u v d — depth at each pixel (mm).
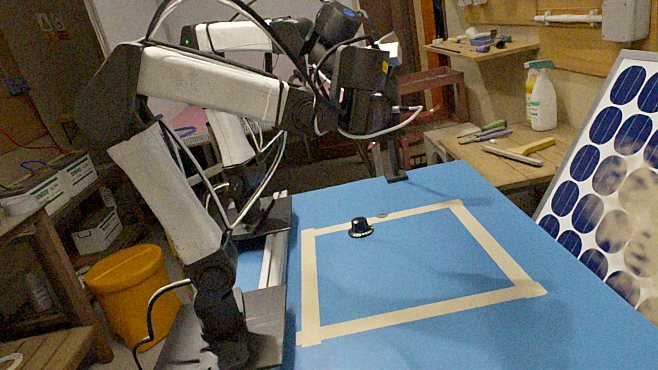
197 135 2536
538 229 880
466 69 2674
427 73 2964
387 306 753
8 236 1641
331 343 697
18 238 2155
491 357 609
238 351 639
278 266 870
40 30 3294
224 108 573
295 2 3547
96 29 2340
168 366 655
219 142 1014
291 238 1059
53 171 2453
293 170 4220
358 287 821
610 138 1050
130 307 2067
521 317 667
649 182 914
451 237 917
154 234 3449
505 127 1771
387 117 662
